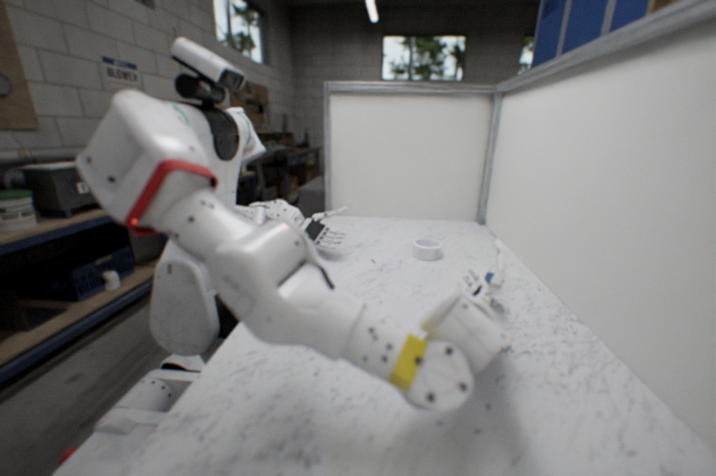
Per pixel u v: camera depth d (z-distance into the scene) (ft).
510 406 1.566
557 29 4.110
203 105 2.096
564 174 2.634
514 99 3.806
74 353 5.269
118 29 7.929
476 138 4.489
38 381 4.679
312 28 19.494
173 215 1.349
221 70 1.902
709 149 1.444
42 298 5.750
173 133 1.438
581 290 2.330
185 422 1.436
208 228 1.351
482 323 1.353
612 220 2.045
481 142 4.500
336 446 1.345
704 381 1.415
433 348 1.278
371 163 4.725
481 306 1.542
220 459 1.280
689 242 1.518
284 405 1.538
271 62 17.033
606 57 2.182
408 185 4.782
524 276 3.018
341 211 3.473
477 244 3.862
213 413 1.485
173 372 3.318
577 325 2.255
